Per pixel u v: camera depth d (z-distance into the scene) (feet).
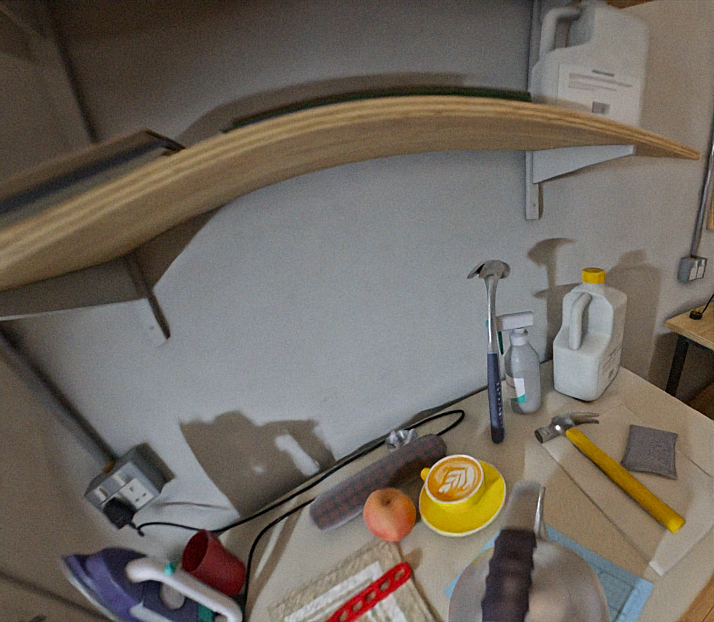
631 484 1.613
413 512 1.297
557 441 1.914
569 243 2.236
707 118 2.390
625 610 1.173
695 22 1.469
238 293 0.807
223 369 0.870
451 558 1.277
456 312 1.873
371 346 1.540
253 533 1.071
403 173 1.156
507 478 1.674
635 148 1.149
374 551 1.211
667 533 1.481
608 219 2.368
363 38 0.527
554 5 0.827
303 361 1.245
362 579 1.091
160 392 0.566
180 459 0.731
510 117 0.669
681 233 3.210
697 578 1.304
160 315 0.474
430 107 0.508
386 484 1.385
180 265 0.486
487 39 0.907
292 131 0.308
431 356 1.896
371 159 0.993
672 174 2.565
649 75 1.680
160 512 0.613
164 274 0.427
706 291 4.457
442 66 0.891
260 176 0.478
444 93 0.539
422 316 1.706
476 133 0.853
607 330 2.021
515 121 0.717
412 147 0.923
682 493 1.678
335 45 0.465
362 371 1.564
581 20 0.780
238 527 1.055
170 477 0.677
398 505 1.226
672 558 1.375
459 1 0.641
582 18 0.768
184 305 0.576
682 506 1.611
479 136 0.921
